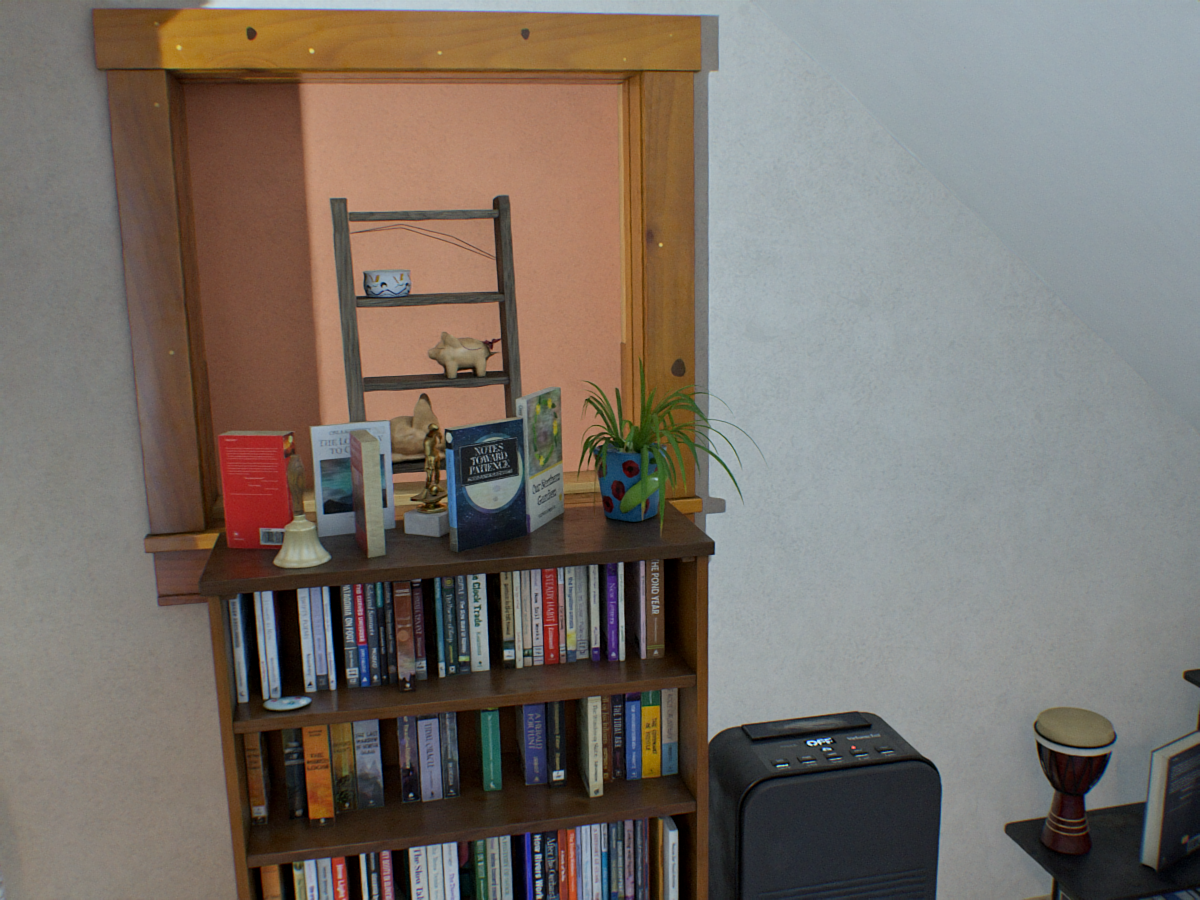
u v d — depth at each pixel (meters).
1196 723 2.427
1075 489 2.246
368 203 2.017
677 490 2.044
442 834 1.743
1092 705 2.357
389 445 1.814
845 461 2.126
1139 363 2.179
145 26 1.709
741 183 1.980
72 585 1.870
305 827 1.765
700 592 1.752
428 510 1.792
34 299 1.773
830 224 2.030
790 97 1.969
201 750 1.971
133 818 1.968
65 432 1.821
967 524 2.208
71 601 1.875
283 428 2.062
